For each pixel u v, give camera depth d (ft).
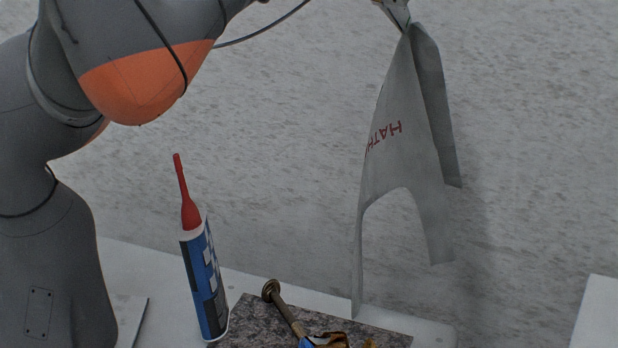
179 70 4.759
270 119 7.333
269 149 7.399
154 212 7.856
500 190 6.924
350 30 6.963
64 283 6.089
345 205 7.323
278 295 6.839
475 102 6.818
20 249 6.004
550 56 6.579
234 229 7.669
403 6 5.873
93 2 4.568
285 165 7.392
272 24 5.388
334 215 7.372
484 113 6.818
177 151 7.648
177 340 6.574
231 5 4.949
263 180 7.481
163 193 7.785
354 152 7.192
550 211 6.852
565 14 6.479
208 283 6.445
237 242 7.691
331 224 7.399
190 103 7.505
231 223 7.664
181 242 6.374
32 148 5.815
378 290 7.419
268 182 7.472
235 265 7.750
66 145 5.914
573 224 6.825
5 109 5.721
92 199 8.007
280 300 6.799
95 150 7.878
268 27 5.387
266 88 7.278
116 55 4.596
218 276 6.616
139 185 7.834
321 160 7.290
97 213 8.027
